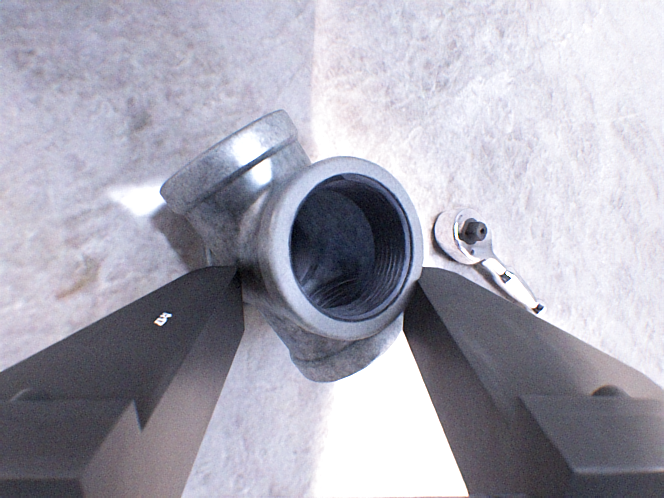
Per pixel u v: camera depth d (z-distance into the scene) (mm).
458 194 254
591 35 350
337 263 163
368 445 213
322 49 200
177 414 69
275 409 184
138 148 155
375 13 219
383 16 222
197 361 80
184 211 117
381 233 123
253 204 110
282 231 91
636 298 393
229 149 104
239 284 121
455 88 254
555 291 314
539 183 304
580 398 55
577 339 83
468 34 261
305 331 127
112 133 150
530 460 51
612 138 369
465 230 227
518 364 73
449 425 84
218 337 97
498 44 278
